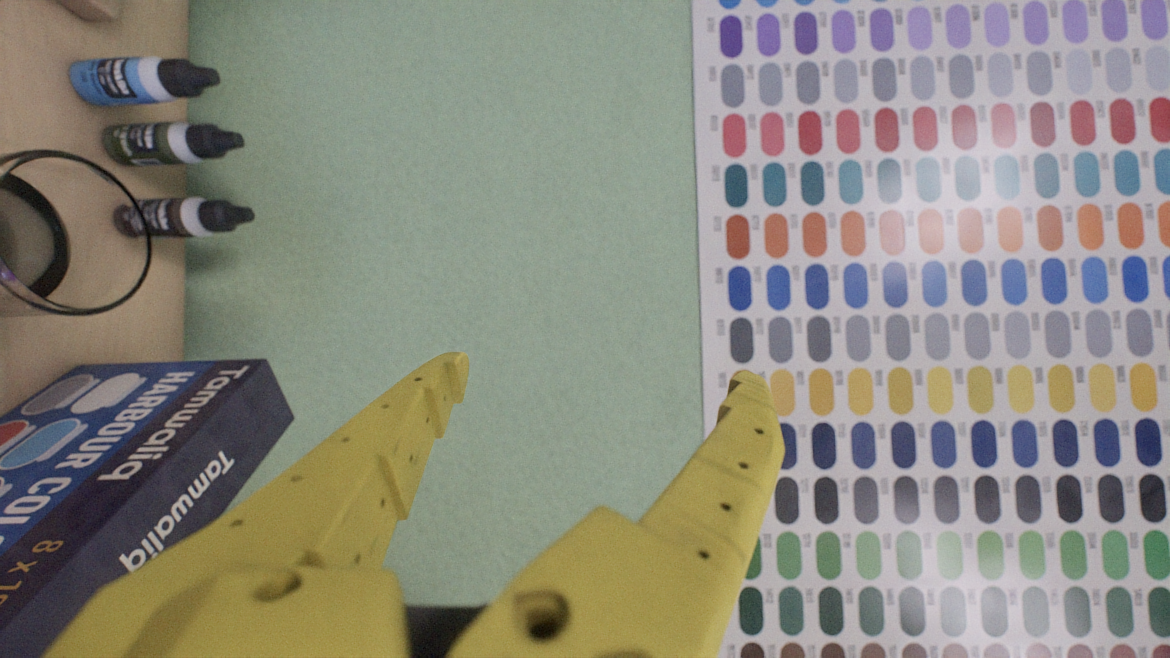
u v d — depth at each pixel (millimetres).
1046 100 367
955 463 355
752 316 367
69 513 204
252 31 399
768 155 373
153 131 315
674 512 76
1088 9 369
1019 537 351
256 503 77
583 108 383
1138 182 361
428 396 106
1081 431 353
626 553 57
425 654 53
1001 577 350
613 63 384
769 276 368
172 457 230
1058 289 359
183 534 234
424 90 390
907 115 371
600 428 369
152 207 323
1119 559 347
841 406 361
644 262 375
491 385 375
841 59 375
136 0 344
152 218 322
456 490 371
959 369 359
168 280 361
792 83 376
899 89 372
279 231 388
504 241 380
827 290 366
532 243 379
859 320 364
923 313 362
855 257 366
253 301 386
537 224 380
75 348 298
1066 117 366
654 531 73
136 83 298
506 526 368
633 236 376
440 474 372
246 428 276
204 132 316
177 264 369
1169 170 360
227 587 53
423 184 385
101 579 197
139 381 280
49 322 285
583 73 385
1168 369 353
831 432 360
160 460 227
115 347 321
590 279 376
